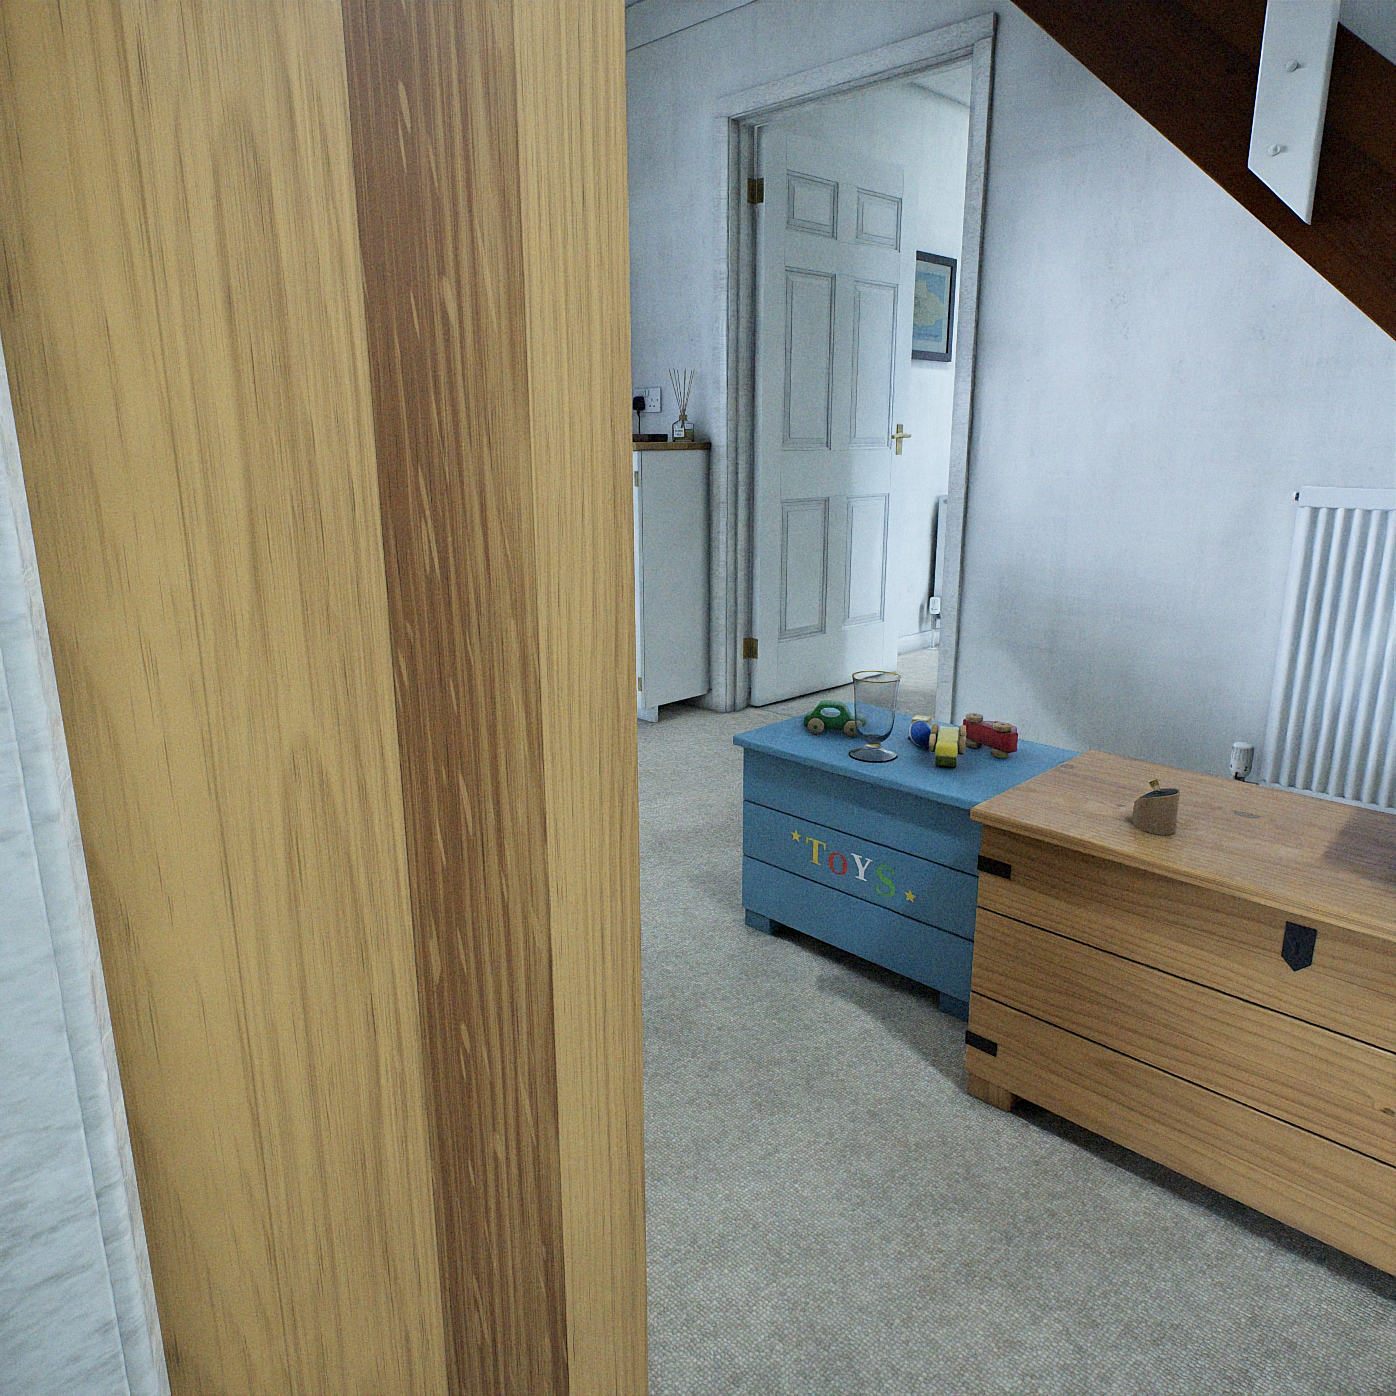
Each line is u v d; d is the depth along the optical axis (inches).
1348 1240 48.10
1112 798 59.10
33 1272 11.12
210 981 15.40
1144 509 102.01
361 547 15.93
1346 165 57.74
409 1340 19.36
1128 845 52.33
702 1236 51.50
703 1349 45.13
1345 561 88.14
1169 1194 54.28
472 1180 19.79
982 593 116.38
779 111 126.22
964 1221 52.45
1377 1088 46.06
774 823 79.61
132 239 13.01
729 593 144.94
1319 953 46.79
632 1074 22.59
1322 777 92.17
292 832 15.92
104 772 13.85
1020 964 58.14
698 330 139.99
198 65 13.20
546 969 20.22
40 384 12.57
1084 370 103.81
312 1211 17.36
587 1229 22.41
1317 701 91.38
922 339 176.99
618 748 20.59
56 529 12.96
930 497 188.11
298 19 13.96
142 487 13.58
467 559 17.33
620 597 19.93
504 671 18.27
